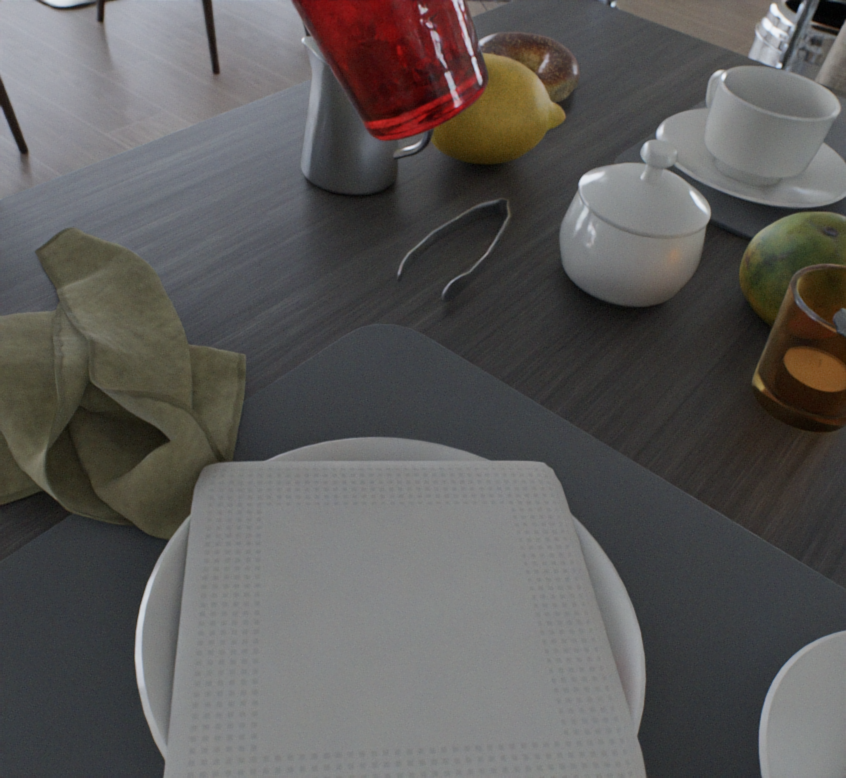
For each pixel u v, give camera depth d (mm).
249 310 502
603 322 531
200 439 383
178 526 378
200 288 511
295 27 2677
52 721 317
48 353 422
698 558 403
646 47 857
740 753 337
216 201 579
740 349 526
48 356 420
